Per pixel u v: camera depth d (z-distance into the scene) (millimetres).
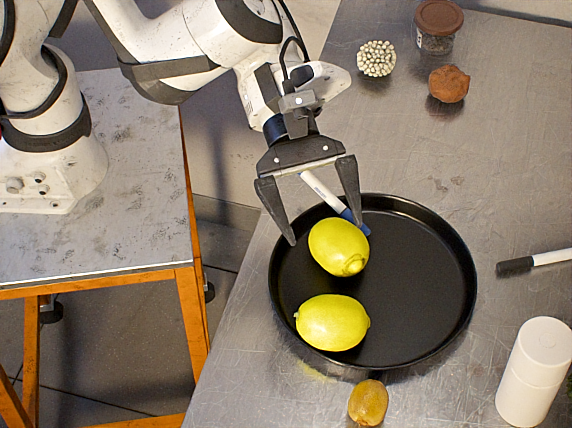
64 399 2154
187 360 2210
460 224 1388
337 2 1766
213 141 2188
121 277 1461
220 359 1262
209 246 2397
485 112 1516
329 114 1515
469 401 1225
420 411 1217
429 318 1296
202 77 1137
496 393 1228
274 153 1144
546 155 1464
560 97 1534
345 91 1544
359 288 1324
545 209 1403
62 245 1468
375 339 1278
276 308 1278
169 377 2185
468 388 1236
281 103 1096
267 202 1123
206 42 1099
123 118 1620
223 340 1278
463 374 1247
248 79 1160
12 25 1222
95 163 1519
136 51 1129
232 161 2227
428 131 1493
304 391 1234
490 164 1454
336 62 1582
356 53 1595
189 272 1474
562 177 1438
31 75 1296
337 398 1228
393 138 1485
